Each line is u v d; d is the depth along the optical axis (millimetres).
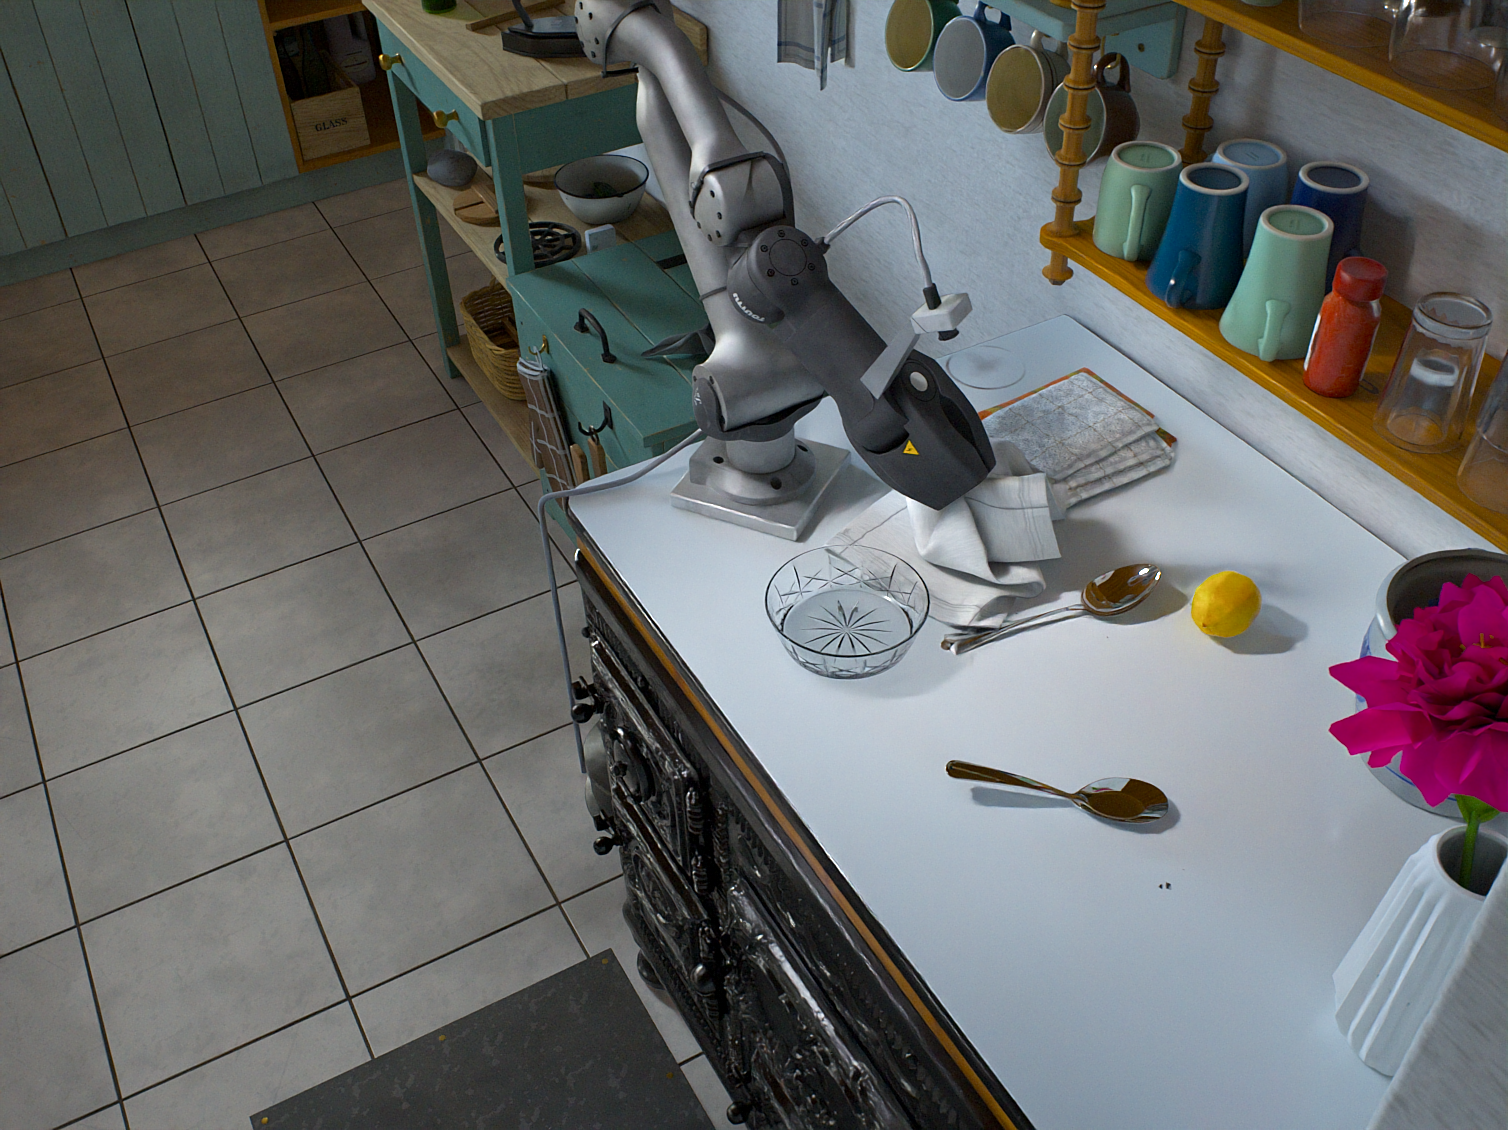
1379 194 1188
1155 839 1064
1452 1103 509
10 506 2686
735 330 1295
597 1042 1808
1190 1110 901
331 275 3310
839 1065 1160
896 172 1851
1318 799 1087
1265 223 1105
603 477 1417
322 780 2153
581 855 2034
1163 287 1210
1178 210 1177
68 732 2240
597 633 1432
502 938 1932
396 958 1912
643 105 1285
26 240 3238
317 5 3344
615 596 1365
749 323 1297
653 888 1541
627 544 1338
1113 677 1191
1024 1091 915
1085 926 1008
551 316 2145
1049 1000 965
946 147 1732
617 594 1356
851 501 1377
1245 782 1102
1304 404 1099
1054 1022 952
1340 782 1098
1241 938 996
